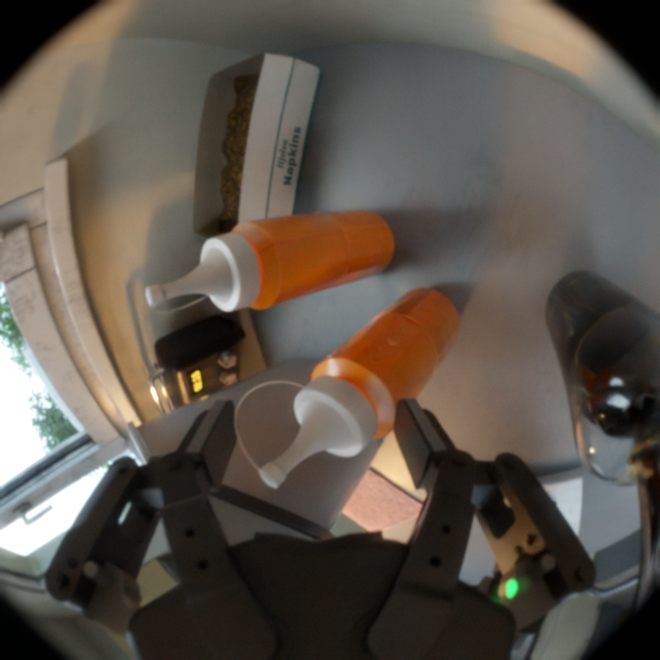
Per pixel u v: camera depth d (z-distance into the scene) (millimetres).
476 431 235
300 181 243
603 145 59
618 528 106
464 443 251
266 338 402
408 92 135
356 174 204
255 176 201
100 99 104
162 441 181
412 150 164
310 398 111
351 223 162
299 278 133
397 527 415
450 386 238
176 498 52
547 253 136
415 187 180
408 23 82
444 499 50
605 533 124
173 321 422
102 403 375
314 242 134
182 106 198
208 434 81
